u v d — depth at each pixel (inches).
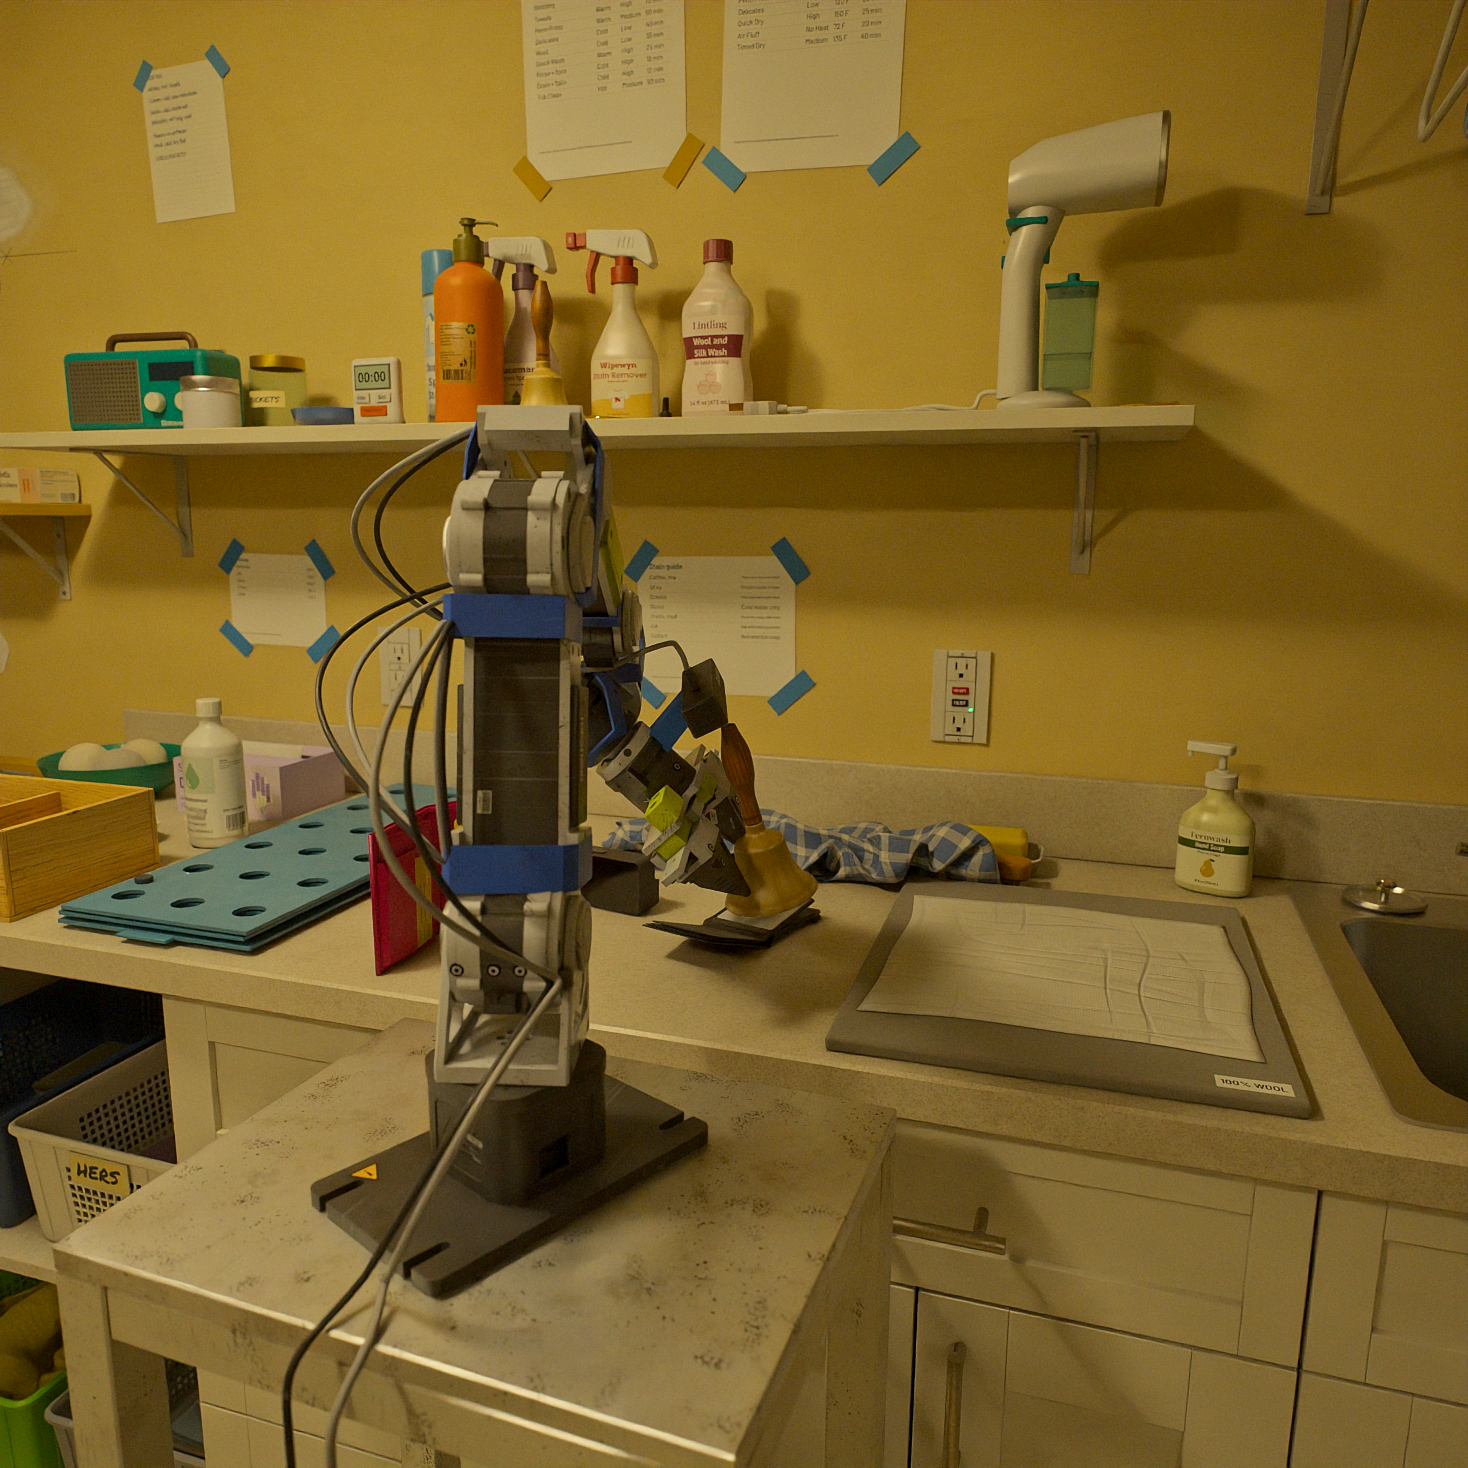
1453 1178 28.99
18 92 66.51
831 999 38.39
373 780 22.34
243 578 67.54
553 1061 25.66
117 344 67.48
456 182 58.94
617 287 52.67
